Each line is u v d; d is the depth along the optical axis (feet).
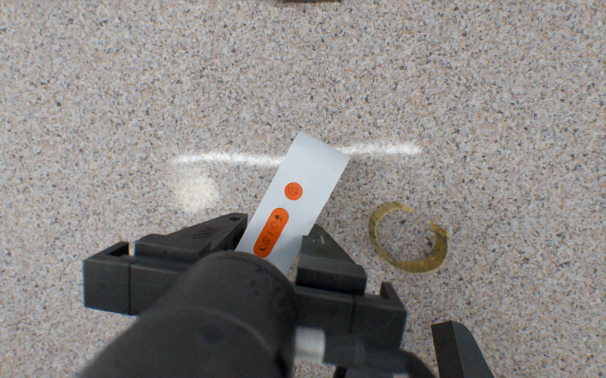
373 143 0.783
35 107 0.841
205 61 0.803
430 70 0.765
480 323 0.788
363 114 0.781
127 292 0.349
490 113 0.760
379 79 0.774
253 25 0.789
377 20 0.768
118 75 0.821
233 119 0.805
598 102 0.742
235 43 0.795
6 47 0.838
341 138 0.788
